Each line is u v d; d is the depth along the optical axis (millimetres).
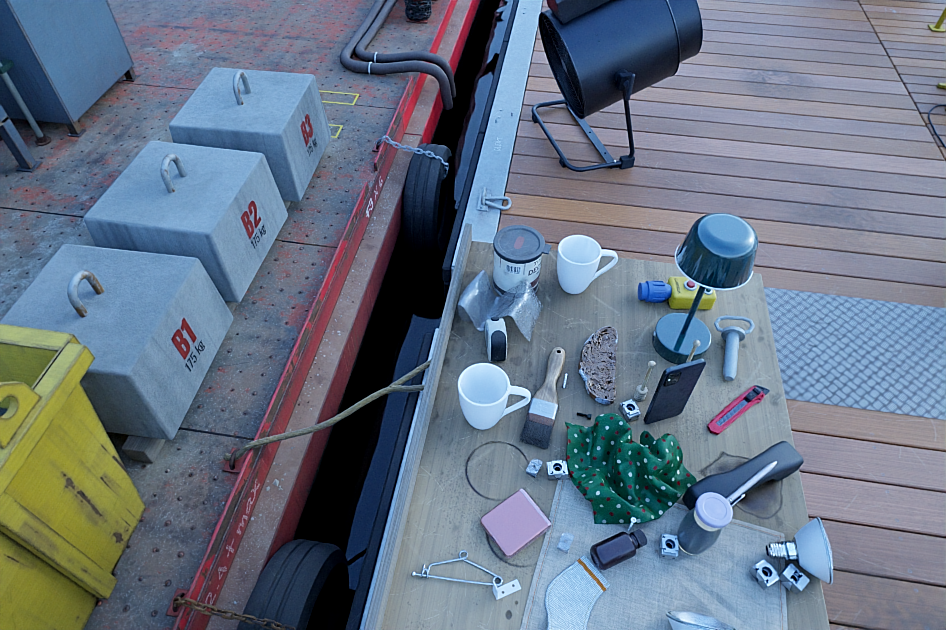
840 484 1919
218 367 2187
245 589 1804
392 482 1926
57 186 2827
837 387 2144
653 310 1310
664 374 1014
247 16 3929
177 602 1620
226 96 2590
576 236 1302
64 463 1411
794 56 3645
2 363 1419
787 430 1127
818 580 958
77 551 1446
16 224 2661
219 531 1771
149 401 1785
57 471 1393
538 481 1060
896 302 2403
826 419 2068
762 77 3488
